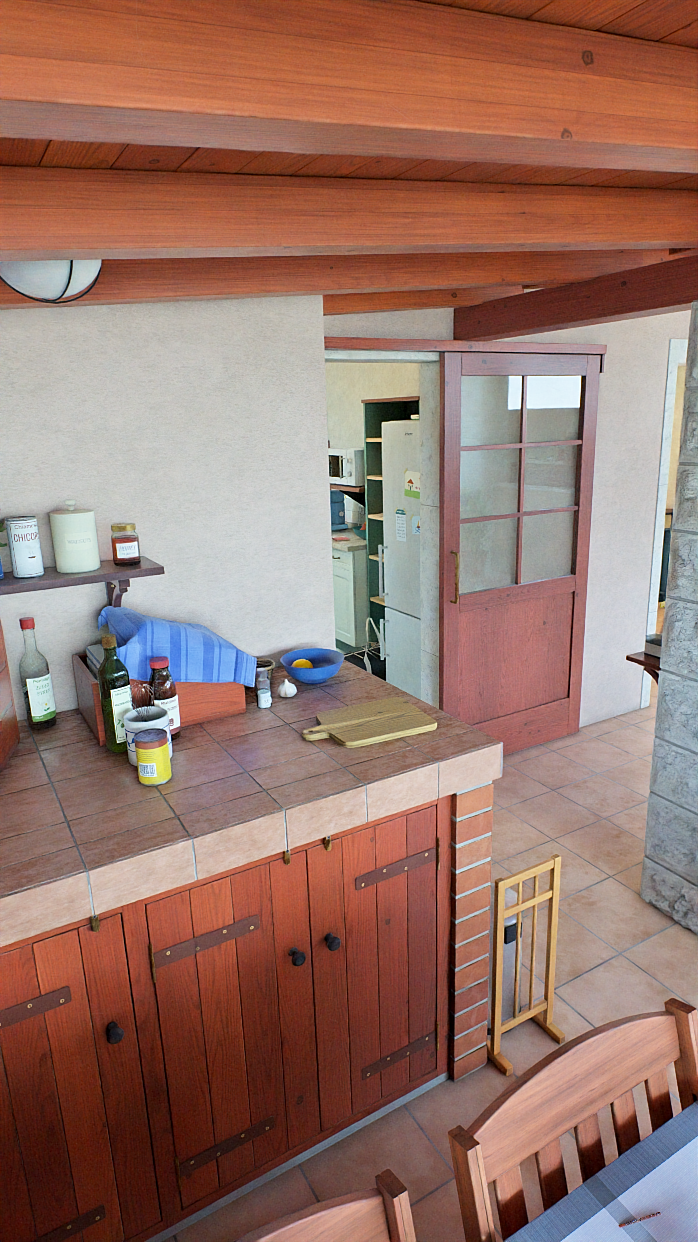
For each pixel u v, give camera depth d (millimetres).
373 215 1472
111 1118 1552
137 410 2049
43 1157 1491
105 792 1647
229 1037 1662
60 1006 1438
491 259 2371
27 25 617
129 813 1555
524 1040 2207
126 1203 1619
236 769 1737
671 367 4085
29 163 1155
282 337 2212
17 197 1165
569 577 3977
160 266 1876
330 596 2493
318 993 1768
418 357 3260
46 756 1836
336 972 1782
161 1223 1680
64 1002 1438
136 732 1733
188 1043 1610
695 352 2283
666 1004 1199
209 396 2141
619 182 1725
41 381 1913
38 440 1940
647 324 3932
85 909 1372
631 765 3885
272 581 2372
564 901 2825
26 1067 1430
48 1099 1469
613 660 4392
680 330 4068
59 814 1560
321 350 2284
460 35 813
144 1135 1604
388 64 779
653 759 2678
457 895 1909
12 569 1976
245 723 1998
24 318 1863
